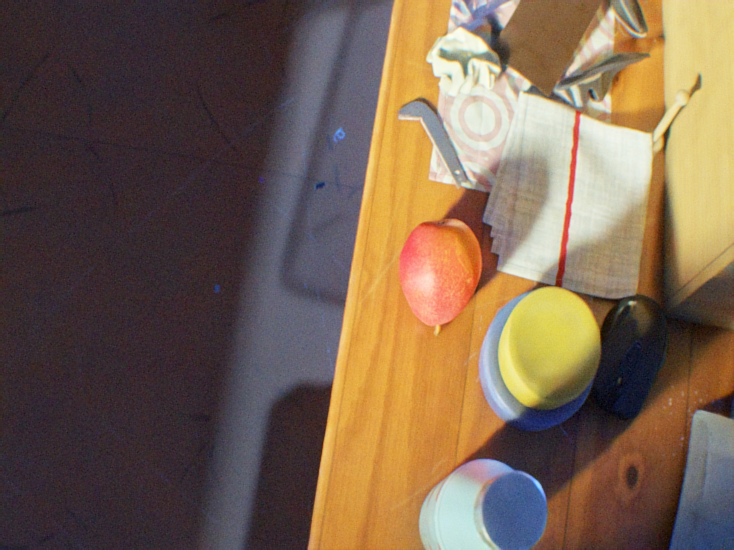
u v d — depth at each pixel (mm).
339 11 1637
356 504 682
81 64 1617
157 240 1533
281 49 1618
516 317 621
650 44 776
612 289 714
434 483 686
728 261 571
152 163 1567
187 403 1467
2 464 1441
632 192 734
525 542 421
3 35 1637
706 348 709
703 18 659
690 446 682
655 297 720
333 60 1612
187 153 1570
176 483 1436
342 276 1516
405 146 750
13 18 1646
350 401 701
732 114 582
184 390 1472
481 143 750
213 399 1468
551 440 693
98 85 1605
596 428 695
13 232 1539
